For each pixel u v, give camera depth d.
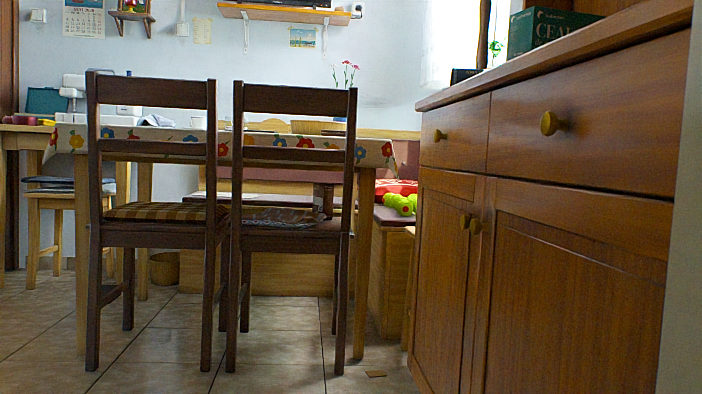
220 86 2.882
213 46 2.861
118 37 2.815
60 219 2.696
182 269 2.528
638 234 0.515
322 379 1.663
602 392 0.569
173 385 1.570
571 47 0.620
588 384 0.597
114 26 2.809
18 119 2.413
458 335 1.087
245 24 2.862
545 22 0.798
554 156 0.696
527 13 0.805
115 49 2.819
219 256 2.538
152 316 2.184
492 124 0.933
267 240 1.678
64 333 1.944
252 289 2.565
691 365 0.329
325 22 2.827
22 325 2.008
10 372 1.602
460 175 1.112
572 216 0.643
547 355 0.697
